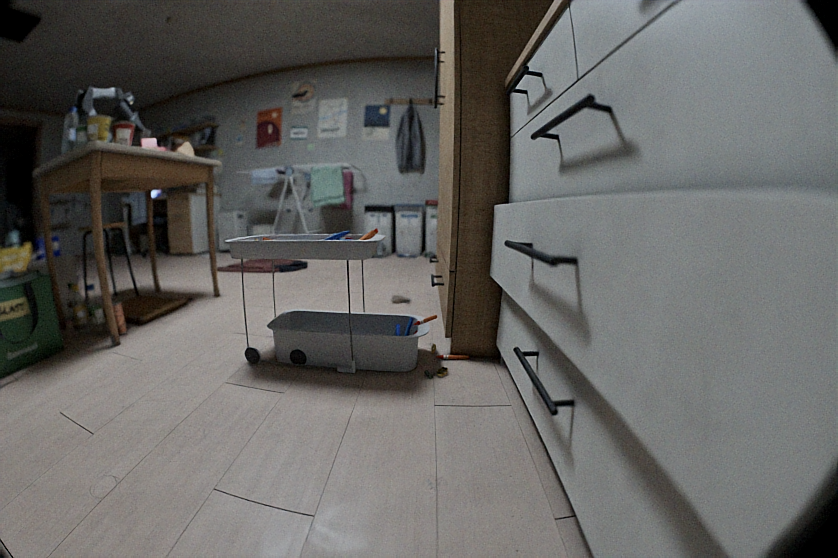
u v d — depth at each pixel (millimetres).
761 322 87
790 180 78
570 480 325
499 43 671
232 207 3367
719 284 119
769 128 85
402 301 1444
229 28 1881
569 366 389
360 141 3112
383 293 1593
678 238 156
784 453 55
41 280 554
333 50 2619
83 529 188
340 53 2699
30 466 220
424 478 441
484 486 418
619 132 261
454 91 719
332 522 344
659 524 150
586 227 293
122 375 607
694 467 113
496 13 645
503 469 453
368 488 416
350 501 387
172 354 777
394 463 475
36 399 382
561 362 416
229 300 1371
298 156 3184
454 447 516
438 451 507
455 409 637
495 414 614
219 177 3284
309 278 1904
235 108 3063
